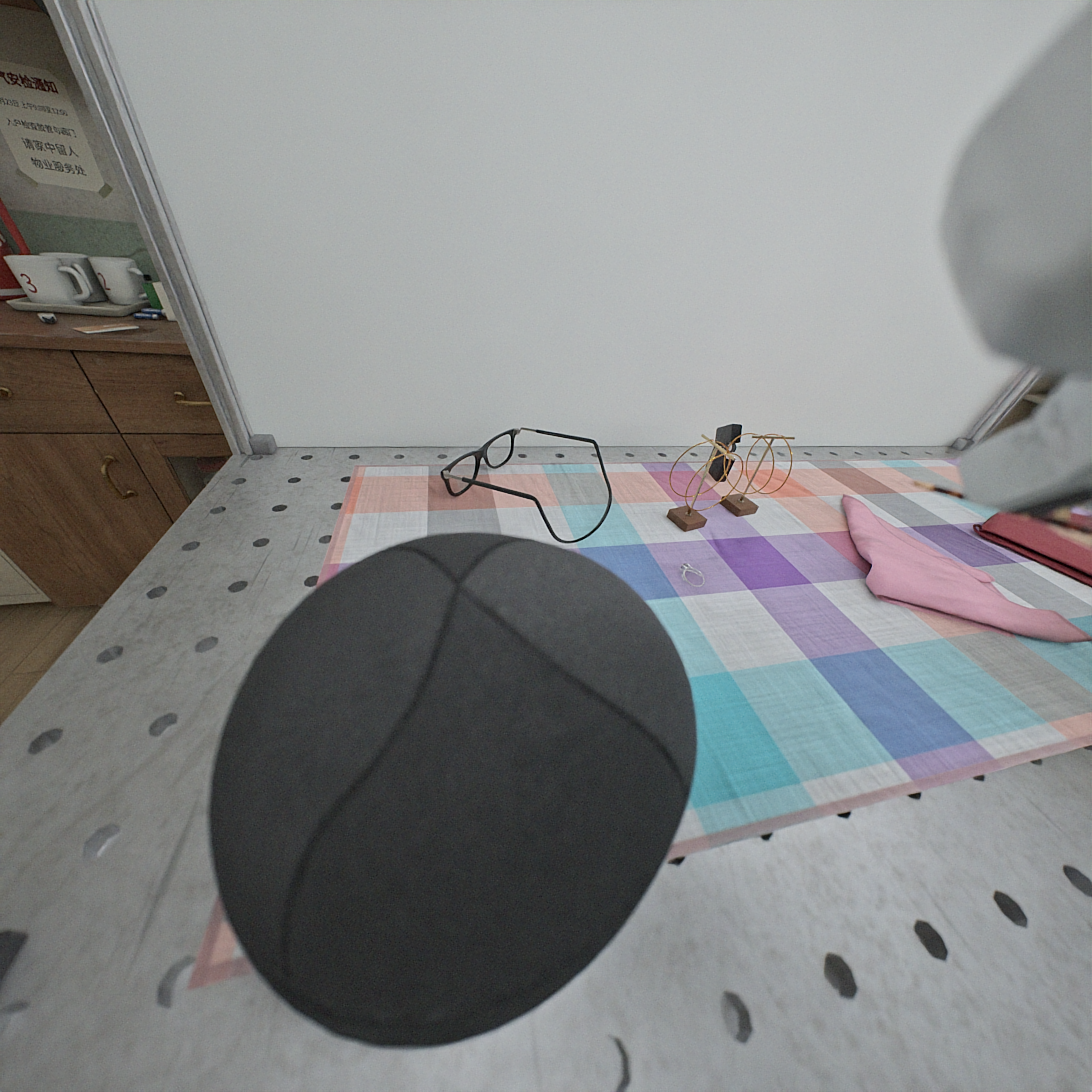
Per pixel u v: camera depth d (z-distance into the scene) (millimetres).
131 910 153
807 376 542
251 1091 124
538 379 466
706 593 327
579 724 102
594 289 418
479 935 89
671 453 549
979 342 53
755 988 153
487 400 469
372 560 135
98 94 265
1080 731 258
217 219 326
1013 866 194
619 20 304
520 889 91
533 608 115
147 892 157
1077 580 398
